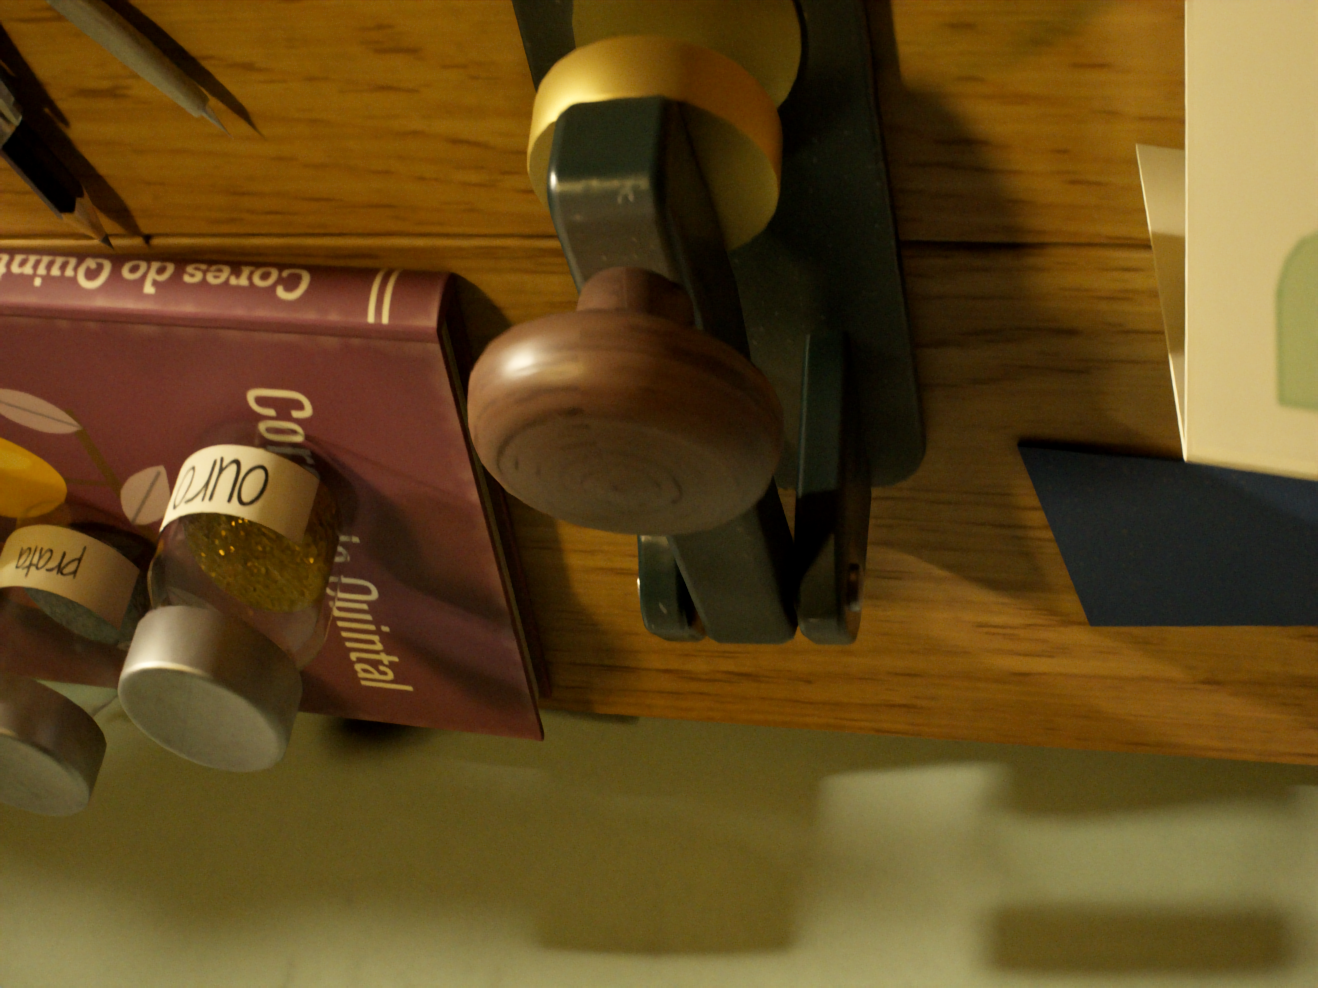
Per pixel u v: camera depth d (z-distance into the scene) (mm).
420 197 303
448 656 398
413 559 369
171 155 306
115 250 330
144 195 316
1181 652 368
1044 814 417
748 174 228
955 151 272
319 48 280
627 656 412
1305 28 230
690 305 221
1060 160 269
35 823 467
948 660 387
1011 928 402
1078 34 250
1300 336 212
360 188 304
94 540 372
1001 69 258
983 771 427
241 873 447
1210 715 385
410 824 447
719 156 225
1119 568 346
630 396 197
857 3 246
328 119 292
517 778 449
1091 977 392
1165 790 415
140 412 345
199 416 342
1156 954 392
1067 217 278
